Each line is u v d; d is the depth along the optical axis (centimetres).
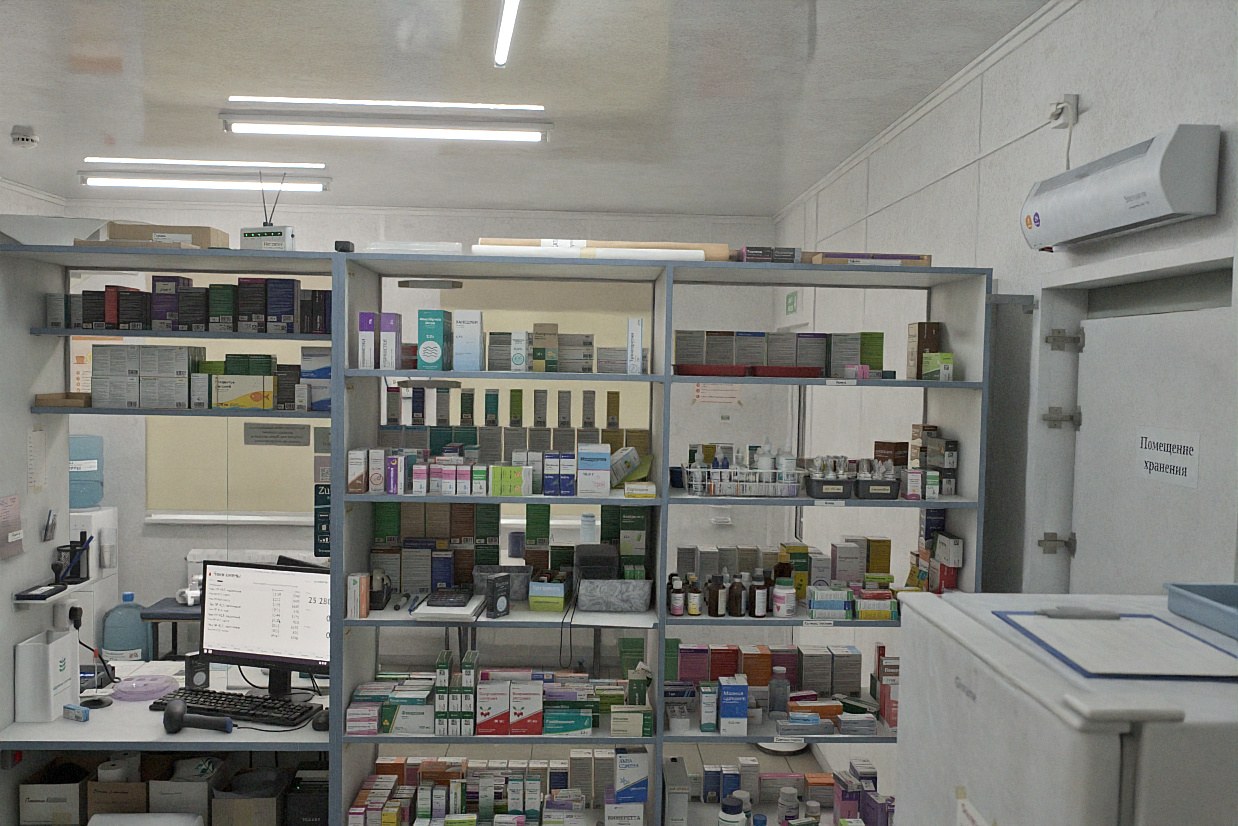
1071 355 259.0
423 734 263.2
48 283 284.0
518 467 260.6
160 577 633.6
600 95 357.5
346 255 254.8
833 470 285.2
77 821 271.2
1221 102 190.9
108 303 278.6
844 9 267.3
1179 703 110.8
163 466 628.7
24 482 273.5
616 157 463.7
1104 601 160.0
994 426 293.2
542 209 624.6
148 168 514.1
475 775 286.8
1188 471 210.1
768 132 408.5
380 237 628.7
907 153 377.2
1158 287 226.8
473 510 293.8
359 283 271.4
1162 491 219.5
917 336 292.5
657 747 264.1
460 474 260.3
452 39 298.7
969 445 270.9
